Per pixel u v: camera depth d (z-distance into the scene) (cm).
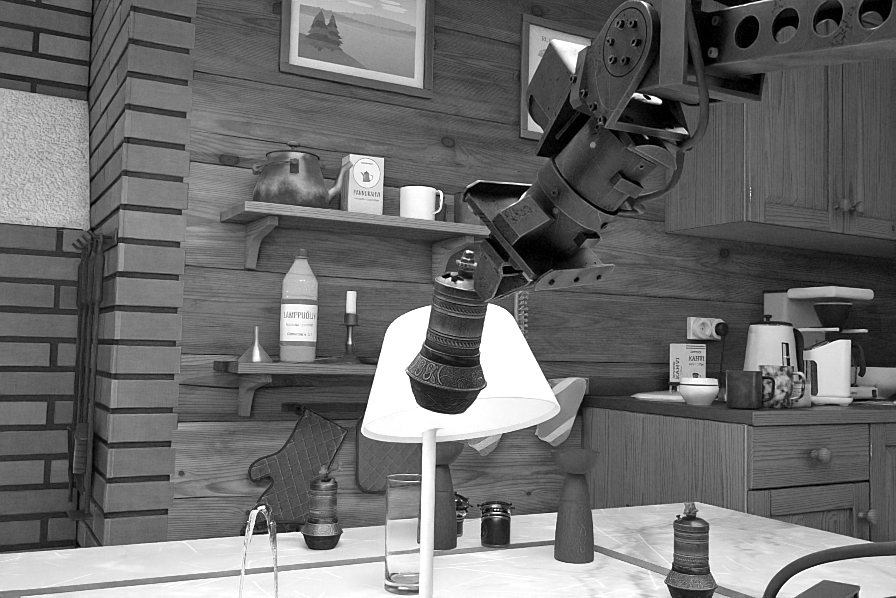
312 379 209.9
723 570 134.1
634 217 261.9
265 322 204.9
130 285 190.6
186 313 196.2
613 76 55.7
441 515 143.2
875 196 265.0
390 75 223.0
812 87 253.4
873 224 263.4
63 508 222.6
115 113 206.1
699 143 255.0
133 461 189.3
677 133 58.6
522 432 238.1
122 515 188.4
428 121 228.5
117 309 189.9
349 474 213.2
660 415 220.4
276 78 209.3
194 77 199.8
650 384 258.8
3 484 216.3
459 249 217.3
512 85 241.9
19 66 247.8
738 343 279.6
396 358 83.7
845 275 306.1
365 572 127.5
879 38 41.3
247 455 201.3
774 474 197.9
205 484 196.4
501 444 234.7
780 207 244.0
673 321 266.6
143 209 193.5
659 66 52.9
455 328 69.3
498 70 239.9
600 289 254.1
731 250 279.8
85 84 256.1
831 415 207.2
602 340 253.0
